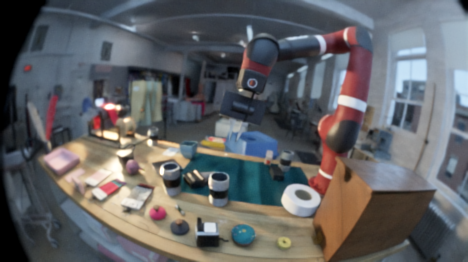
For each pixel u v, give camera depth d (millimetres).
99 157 641
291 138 5675
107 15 2175
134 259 518
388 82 2316
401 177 346
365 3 1830
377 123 2669
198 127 5181
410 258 871
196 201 559
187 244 368
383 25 1987
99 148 735
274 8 3425
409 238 1202
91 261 543
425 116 1372
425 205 294
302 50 507
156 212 429
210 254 355
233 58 11647
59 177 338
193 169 782
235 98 438
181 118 5367
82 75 2941
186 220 456
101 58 3627
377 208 281
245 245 400
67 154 503
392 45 1942
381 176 337
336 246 336
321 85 6128
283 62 10538
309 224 521
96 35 2780
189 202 544
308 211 551
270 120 9049
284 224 514
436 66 939
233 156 1031
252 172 861
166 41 7008
